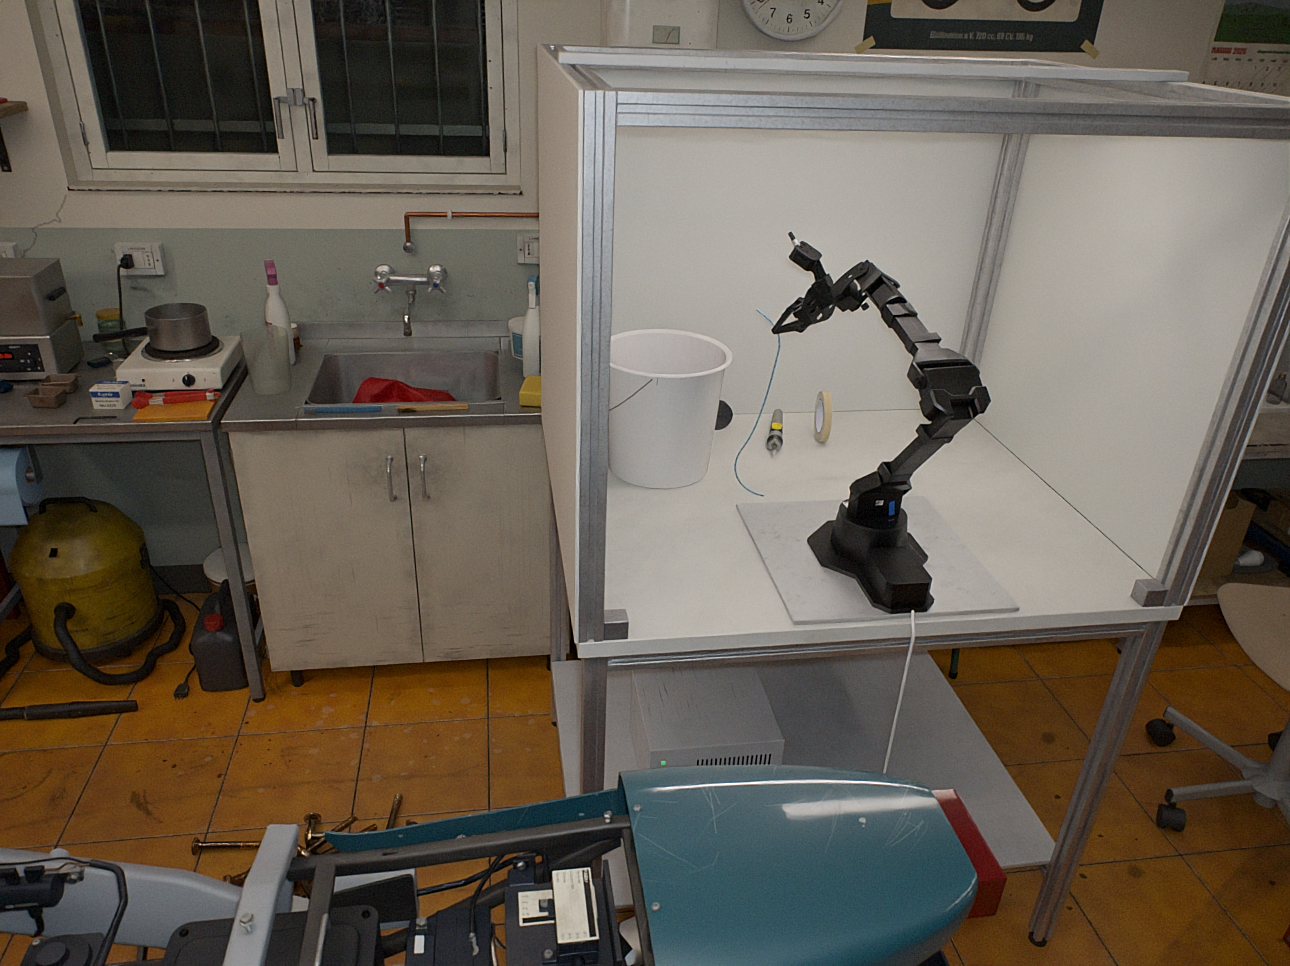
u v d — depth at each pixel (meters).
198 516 3.033
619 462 1.983
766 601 1.626
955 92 2.049
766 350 2.267
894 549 1.671
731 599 1.627
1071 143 1.931
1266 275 1.411
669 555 1.745
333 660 2.672
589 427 1.330
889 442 2.220
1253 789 2.426
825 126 1.185
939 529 1.849
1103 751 1.825
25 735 2.551
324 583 2.552
